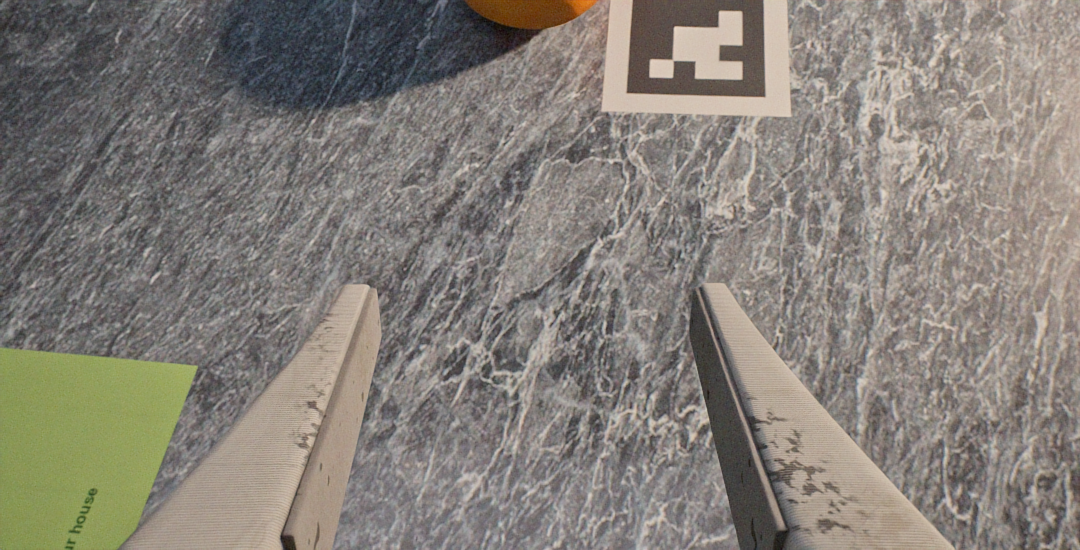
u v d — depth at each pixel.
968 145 0.327
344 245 0.318
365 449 0.280
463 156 0.335
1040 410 0.278
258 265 0.315
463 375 0.291
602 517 0.267
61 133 0.347
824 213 0.316
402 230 0.320
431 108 0.347
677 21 0.363
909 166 0.324
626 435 0.279
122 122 0.349
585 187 0.326
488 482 0.273
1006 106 0.335
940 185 0.320
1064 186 0.317
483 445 0.279
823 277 0.303
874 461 0.272
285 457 0.101
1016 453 0.272
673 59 0.354
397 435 0.282
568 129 0.339
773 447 0.103
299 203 0.328
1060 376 0.283
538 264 0.311
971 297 0.298
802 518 0.093
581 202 0.323
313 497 0.099
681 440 0.277
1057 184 0.318
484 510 0.269
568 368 0.291
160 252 0.320
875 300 0.298
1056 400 0.280
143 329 0.305
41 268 0.318
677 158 0.331
